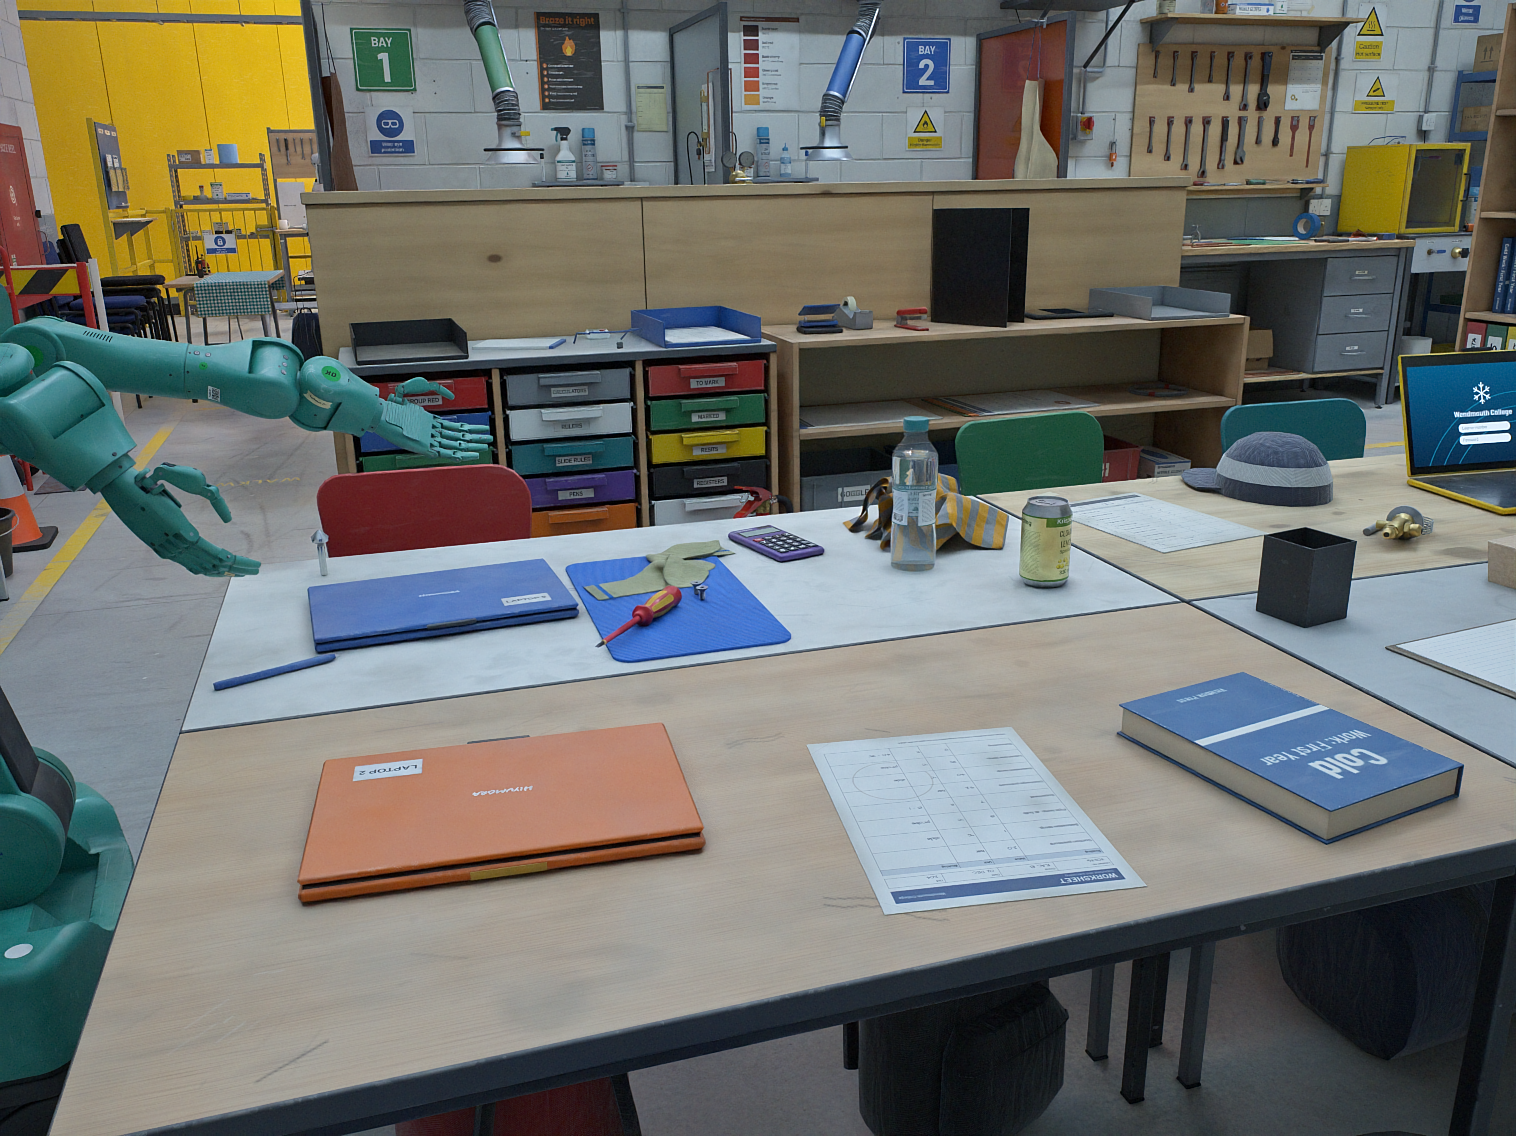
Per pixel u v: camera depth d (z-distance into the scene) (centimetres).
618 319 341.0
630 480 314.3
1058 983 200.3
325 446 626.5
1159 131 666.6
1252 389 734.4
